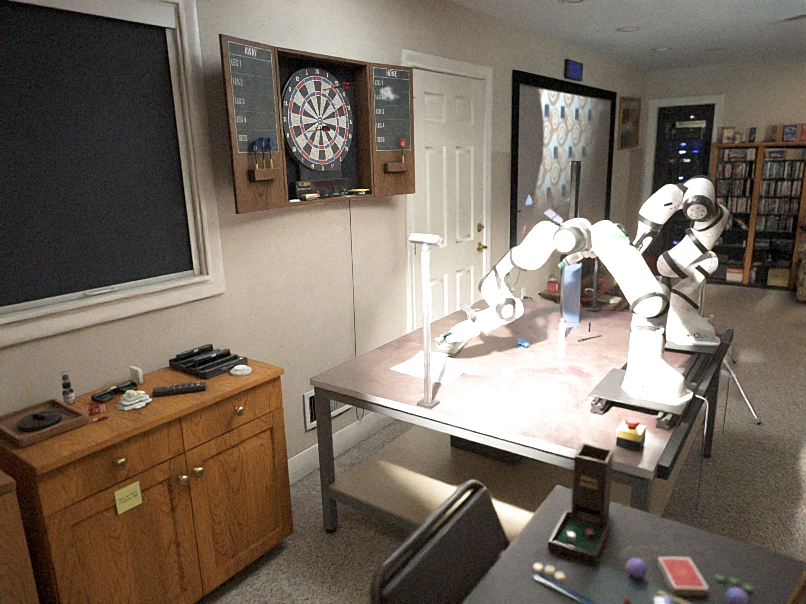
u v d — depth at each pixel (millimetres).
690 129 6898
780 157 6191
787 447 3072
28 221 1818
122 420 1766
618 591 1143
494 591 1156
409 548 1184
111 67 1964
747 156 6370
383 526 2509
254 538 2190
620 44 5077
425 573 1178
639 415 1916
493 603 1125
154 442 1796
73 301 1937
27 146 1791
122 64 1993
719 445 3111
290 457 2847
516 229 4486
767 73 6267
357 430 3227
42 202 1844
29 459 1547
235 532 2106
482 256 4192
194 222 2280
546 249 2057
